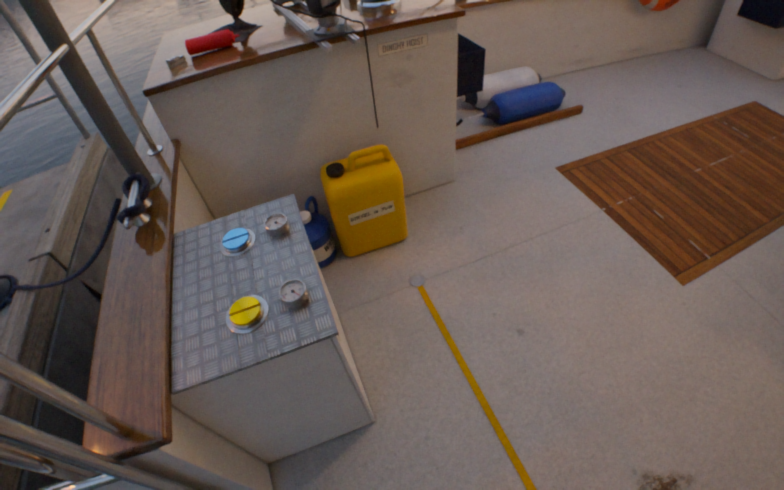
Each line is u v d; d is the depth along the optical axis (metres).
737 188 1.715
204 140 1.284
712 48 2.857
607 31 2.541
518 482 0.993
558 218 1.675
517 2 2.153
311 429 1.004
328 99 1.366
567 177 1.861
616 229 1.601
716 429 1.010
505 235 1.632
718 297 1.319
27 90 0.562
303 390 0.827
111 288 0.795
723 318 1.258
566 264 1.498
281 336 0.707
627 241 1.550
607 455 1.011
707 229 1.552
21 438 0.373
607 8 2.403
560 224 1.649
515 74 2.288
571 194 1.776
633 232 1.579
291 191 1.578
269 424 0.887
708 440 0.993
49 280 1.539
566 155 1.987
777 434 0.968
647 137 2.054
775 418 0.999
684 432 1.021
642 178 1.815
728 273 1.386
